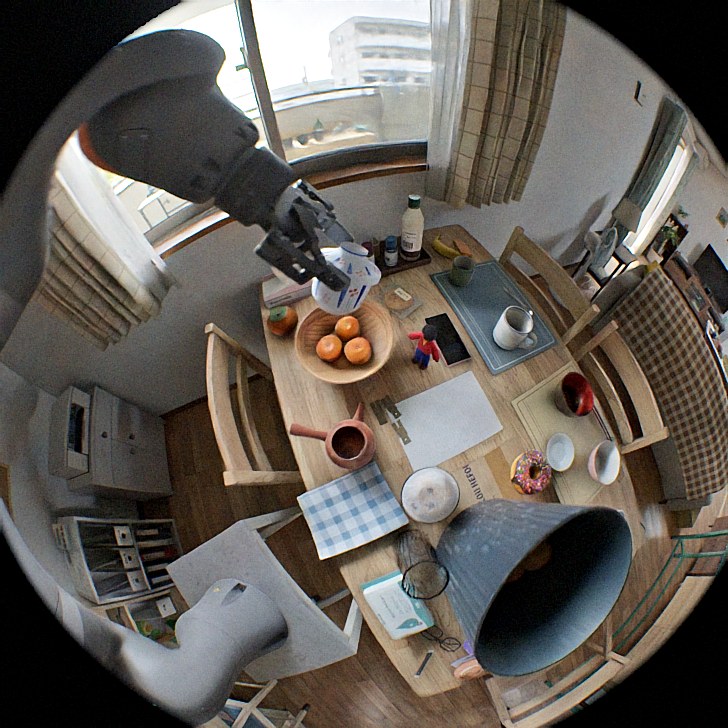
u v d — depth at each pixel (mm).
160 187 124
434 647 291
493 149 548
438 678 231
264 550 450
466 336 641
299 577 911
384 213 812
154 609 505
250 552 428
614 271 1228
